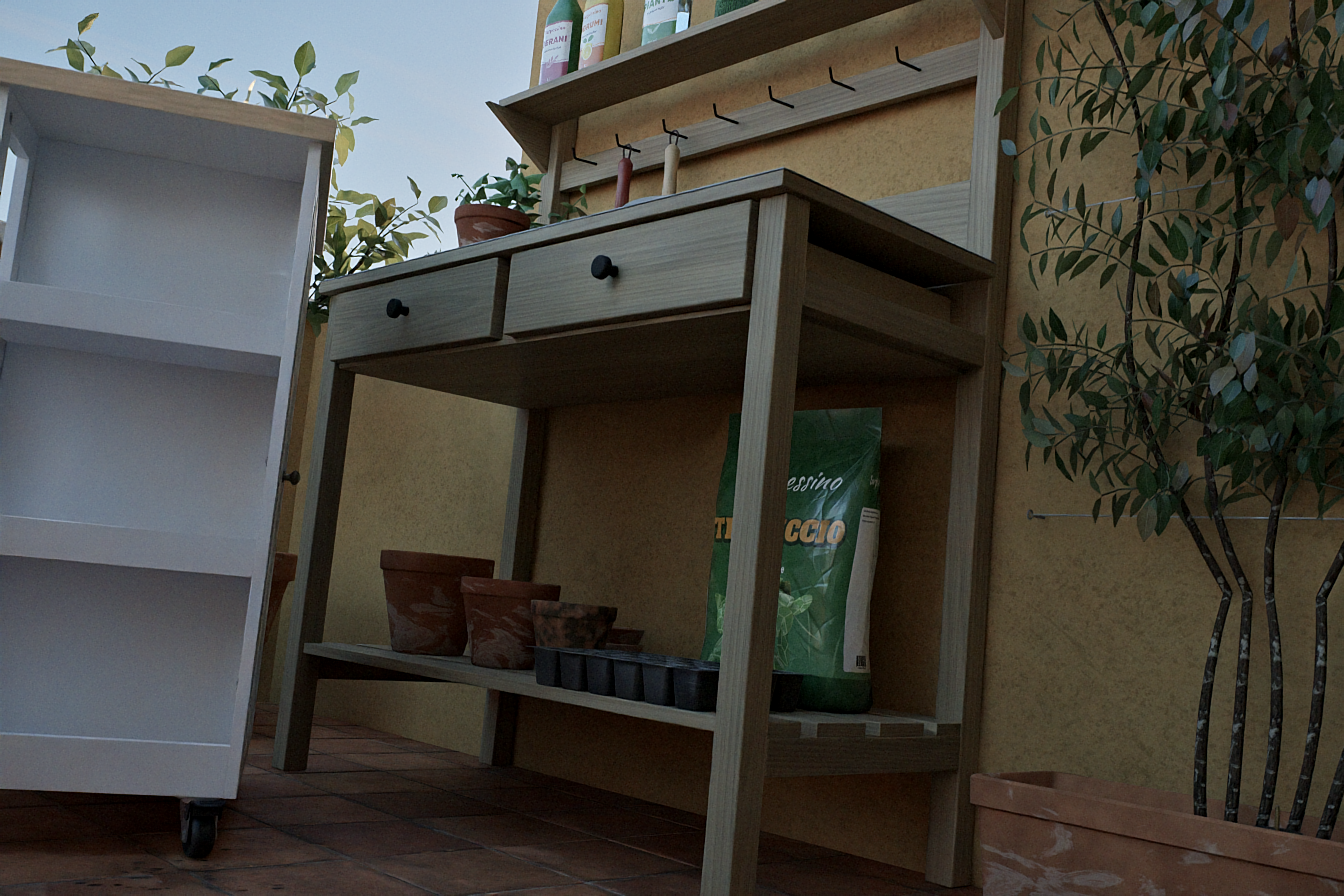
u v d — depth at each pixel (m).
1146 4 1.683
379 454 3.043
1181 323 1.638
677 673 1.538
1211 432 1.533
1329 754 1.435
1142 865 1.347
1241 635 1.457
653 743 2.221
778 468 1.484
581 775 2.345
